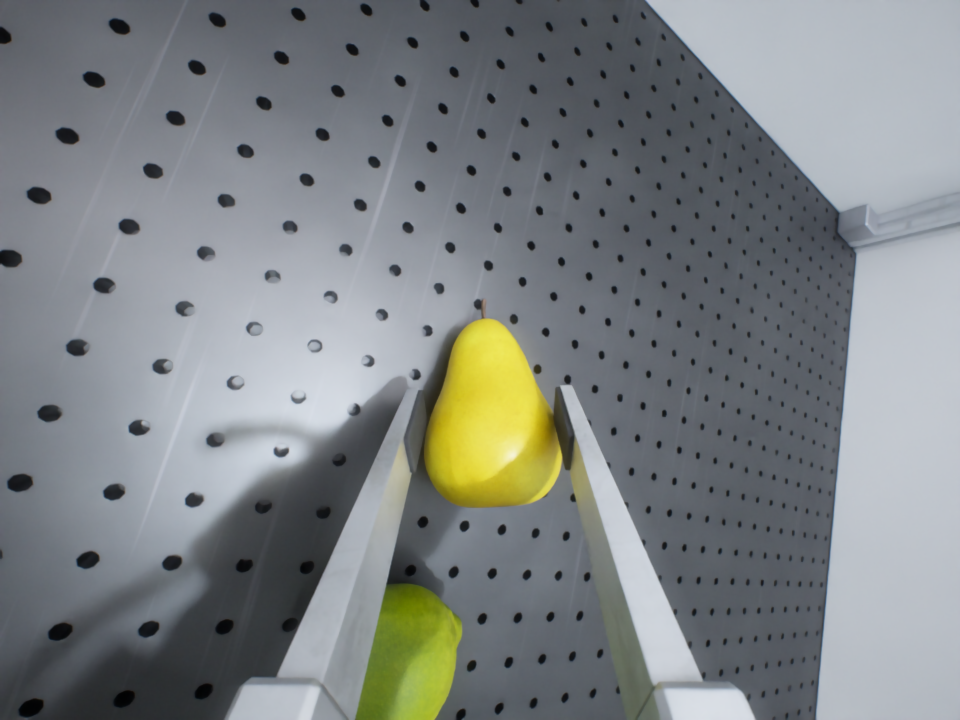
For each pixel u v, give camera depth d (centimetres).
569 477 23.7
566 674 23.2
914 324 39.8
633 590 8.1
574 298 24.3
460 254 20.5
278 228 16.4
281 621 16.0
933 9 25.0
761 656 33.7
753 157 35.3
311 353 16.8
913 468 37.0
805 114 33.8
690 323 30.0
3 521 12.3
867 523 38.7
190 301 14.8
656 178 28.5
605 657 24.8
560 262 24.4
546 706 22.4
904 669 34.0
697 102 31.4
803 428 38.5
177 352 14.6
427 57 19.9
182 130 14.8
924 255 40.7
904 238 41.7
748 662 32.7
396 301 18.7
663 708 6.1
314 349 18.0
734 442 32.5
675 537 28.5
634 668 7.5
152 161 14.4
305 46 17.1
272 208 16.3
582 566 24.0
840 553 39.8
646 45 28.4
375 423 18.1
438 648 14.2
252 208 15.9
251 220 15.9
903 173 37.2
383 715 12.5
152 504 14.1
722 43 29.9
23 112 12.8
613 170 26.3
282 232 16.4
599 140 25.8
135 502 13.9
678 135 30.0
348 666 8.1
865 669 36.0
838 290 43.4
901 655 34.4
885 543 37.2
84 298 13.4
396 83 19.0
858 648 36.8
